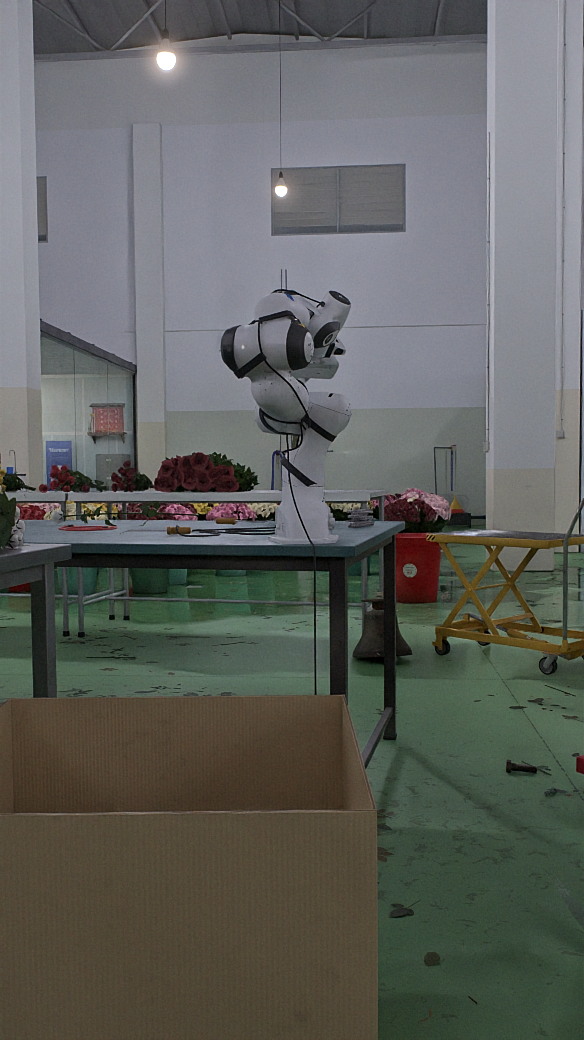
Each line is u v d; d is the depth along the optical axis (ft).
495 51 27.519
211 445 54.296
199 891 3.503
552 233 27.674
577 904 6.567
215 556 7.586
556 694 12.731
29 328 36.196
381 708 12.056
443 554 34.357
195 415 54.271
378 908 6.532
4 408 36.037
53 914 3.503
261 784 5.334
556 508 34.483
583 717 11.534
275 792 5.338
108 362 48.832
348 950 3.521
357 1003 3.533
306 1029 3.537
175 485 16.900
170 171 53.576
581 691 12.891
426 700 12.458
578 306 34.003
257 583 25.820
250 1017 3.532
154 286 53.374
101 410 54.581
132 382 54.353
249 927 3.512
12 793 5.305
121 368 51.470
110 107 53.643
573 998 5.399
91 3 48.205
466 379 52.902
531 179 27.634
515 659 15.117
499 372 28.031
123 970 3.517
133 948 3.513
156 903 3.504
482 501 53.223
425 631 17.837
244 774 5.330
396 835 7.841
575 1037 5.027
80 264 54.307
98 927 3.507
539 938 6.094
